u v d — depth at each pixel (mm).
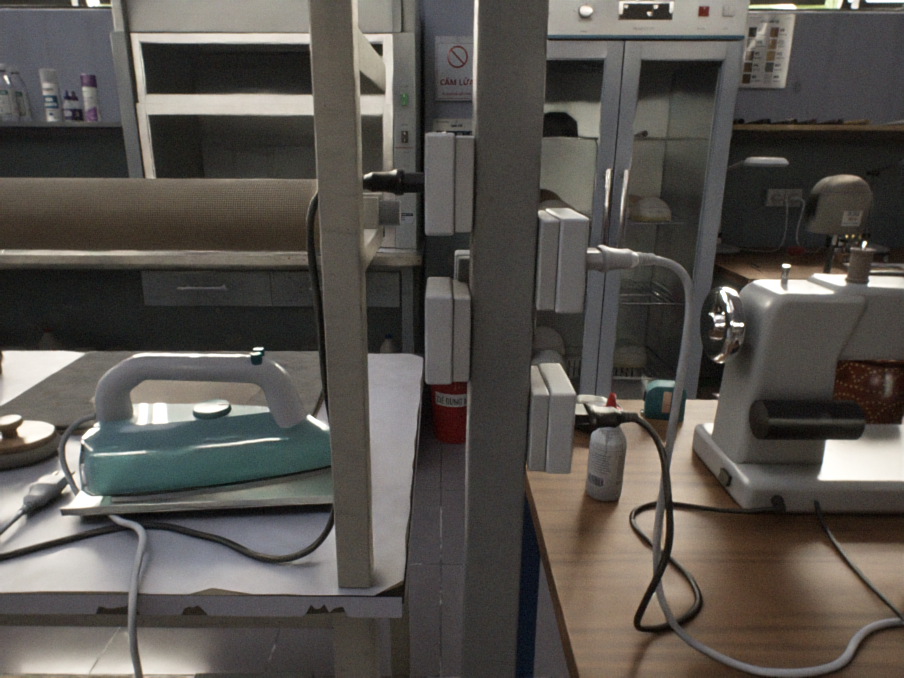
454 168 457
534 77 449
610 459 838
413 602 1755
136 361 669
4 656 1566
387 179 482
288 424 698
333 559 598
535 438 521
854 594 686
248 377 682
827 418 783
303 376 1024
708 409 1160
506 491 547
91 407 901
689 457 983
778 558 745
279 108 2127
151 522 644
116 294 2953
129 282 2935
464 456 2570
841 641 621
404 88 2099
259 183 603
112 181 606
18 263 2217
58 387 974
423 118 2715
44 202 592
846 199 2055
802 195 2800
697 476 927
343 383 502
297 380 1006
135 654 545
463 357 500
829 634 630
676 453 996
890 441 927
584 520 818
